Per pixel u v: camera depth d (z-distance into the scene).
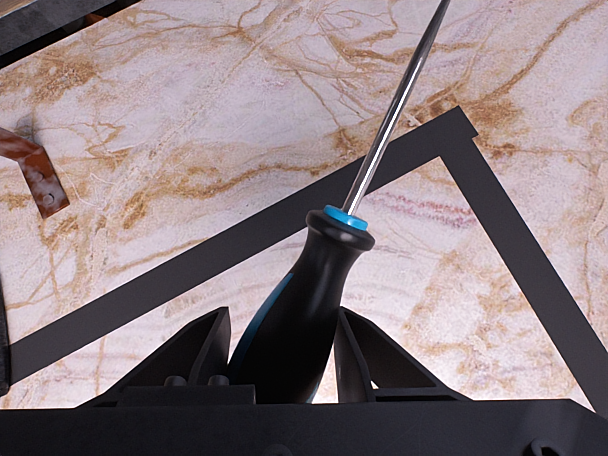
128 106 0.349
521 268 0.293
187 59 0.353
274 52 0.347
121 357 0.306
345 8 0.350
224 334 0.109
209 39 0.355
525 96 0.319
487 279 0.294
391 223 0.308
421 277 0.298
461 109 0.322
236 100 0.341
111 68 0.358
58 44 0.368
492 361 0.283
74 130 0.349
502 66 0.326
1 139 0.309
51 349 0.312
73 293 0.319
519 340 0.284
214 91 0.344
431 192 0.311
